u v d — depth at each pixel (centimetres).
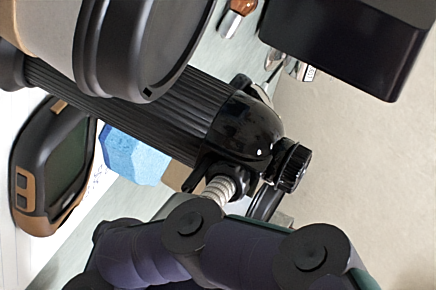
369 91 78.1
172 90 34.7
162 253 12.8
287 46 79.4
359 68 77.2
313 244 11.3
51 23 20.3
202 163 33.8
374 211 114.3
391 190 110.6
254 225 12.2
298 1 76.1
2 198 44.3
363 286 10.7
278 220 107.7
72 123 42.9
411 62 74.8
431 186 107.1
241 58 81.2
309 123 110.4
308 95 107.7
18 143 41.9
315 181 116.1
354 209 115.8
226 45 73.4
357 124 106.8
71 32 20.1
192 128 34.4
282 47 79.7
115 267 13.2
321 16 75.9
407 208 111.2
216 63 73.2
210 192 32.2
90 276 14.0
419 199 109.3
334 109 107.1
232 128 34.0
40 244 53.3
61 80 35.9
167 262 12.8
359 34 75.1
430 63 96.4
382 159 108.3
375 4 73.4
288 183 34.7
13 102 40.1
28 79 37.1
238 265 12.0
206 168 33.6
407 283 119.6
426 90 98.9
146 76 22.0
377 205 113.4
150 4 19.5
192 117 34.4
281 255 11.5
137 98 21.7
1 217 45.3
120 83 20.9
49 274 58.0
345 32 75.7
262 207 63.8
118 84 21.0
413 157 105.7
